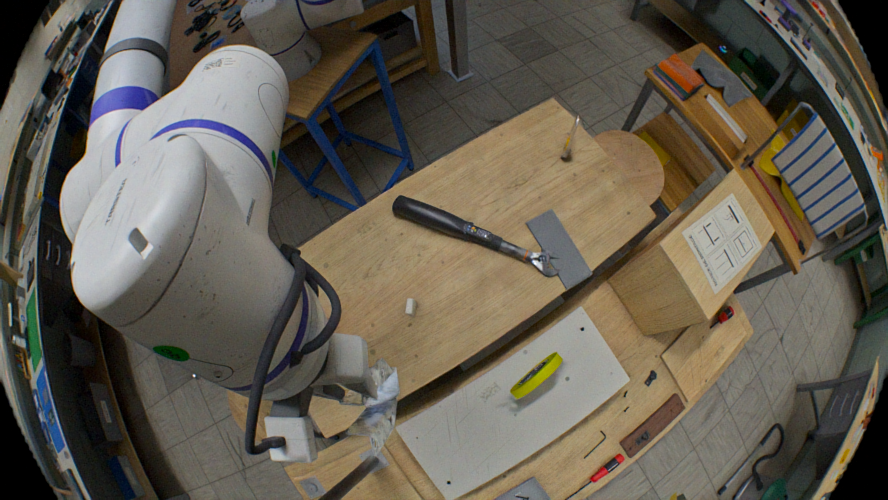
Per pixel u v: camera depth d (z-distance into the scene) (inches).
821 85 37.75
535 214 32.89
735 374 55.57
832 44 31.85
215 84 7.30
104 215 4.31
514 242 32.21
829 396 45.70
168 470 56.66
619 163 46.04
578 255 31.28
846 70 30.51
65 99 60.26
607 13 90.07
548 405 28.72
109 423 50.38
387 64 78.14
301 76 40.26
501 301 30.68
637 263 28.74
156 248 4.03
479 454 27.81
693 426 53.67
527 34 87.28
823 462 23.99
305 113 38.07
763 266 62.00
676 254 23.90
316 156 78.99
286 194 76.54
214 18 61.27
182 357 5.40
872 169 30.12
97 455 46.08
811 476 28.88
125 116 8.05
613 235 31.66
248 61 8.53
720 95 38.72
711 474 48.89
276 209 75.57
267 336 6.70
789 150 25.48
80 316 63.77
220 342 5.75
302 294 8.41
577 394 28.76
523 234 32.38
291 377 8.06
